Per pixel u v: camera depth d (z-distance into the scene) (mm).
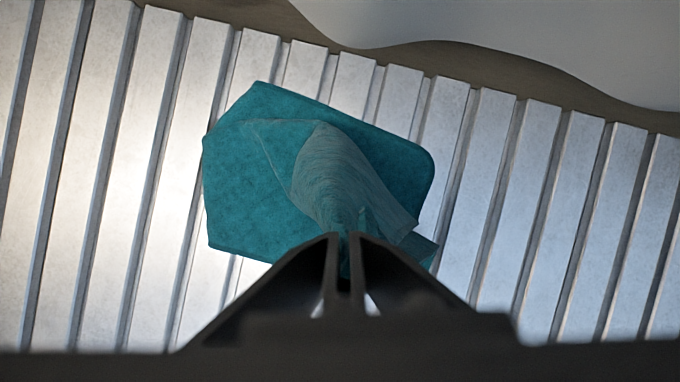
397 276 80
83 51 271
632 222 282
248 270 272
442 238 281
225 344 67
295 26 442
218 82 265
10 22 257
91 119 263
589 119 273
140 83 262
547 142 273
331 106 267
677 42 191
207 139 255
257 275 273
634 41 206
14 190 264
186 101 264
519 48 258
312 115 265
